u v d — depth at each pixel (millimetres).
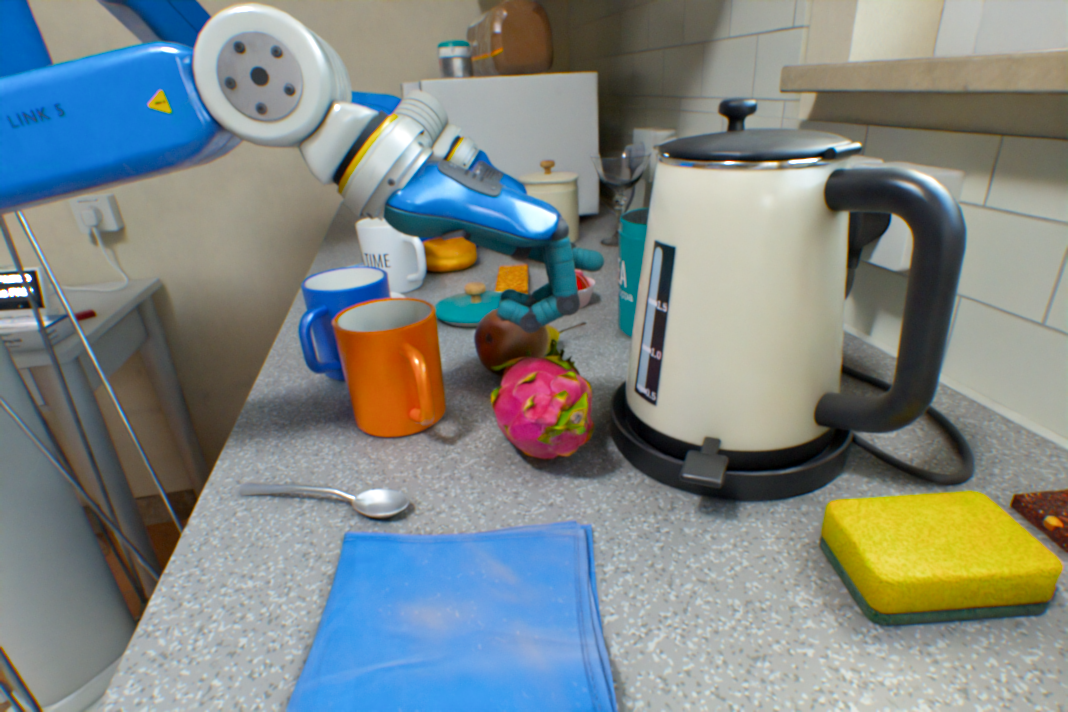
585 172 1172
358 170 339
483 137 1104
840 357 408
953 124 515
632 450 437
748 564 350
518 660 285
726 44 829
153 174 349
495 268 935
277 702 284
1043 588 300
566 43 1556
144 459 790
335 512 410
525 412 403
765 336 370
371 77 1490
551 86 1094
